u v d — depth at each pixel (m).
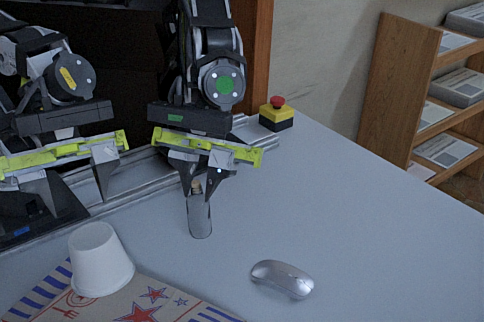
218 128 0.677
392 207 1.050
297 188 1.093
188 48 0.765
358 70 1.764
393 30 1.672
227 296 0.827
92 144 0.733
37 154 0.705
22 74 0.678
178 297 0.694
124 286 0.711
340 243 0.948
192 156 0.785
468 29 1.903
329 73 1.661
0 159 0.680
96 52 1.939
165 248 0.917
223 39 0.752
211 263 0.890
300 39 1.490
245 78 0.743
